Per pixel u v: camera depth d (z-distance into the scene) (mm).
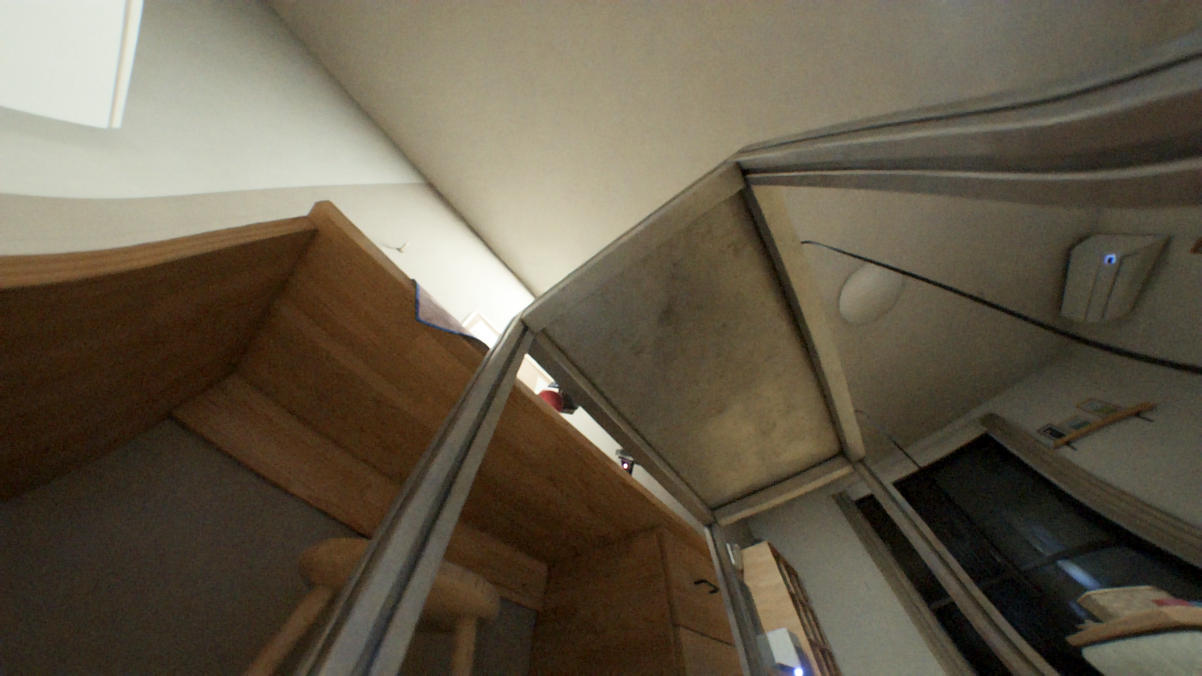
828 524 3080
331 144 1155
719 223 438
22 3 360
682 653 527
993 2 1230
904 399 2684
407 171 1580
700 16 1359
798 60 1440
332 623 136
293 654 384
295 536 483
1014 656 317
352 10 1295
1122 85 74
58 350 192
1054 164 92
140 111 574
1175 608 683
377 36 1365
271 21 1192
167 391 358
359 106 1506
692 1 1326
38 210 392
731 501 798
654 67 1478
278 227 335
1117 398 2010
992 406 2691
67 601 272
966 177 125
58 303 170
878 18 1311
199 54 781
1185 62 71
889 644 2058
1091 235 1835
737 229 442
